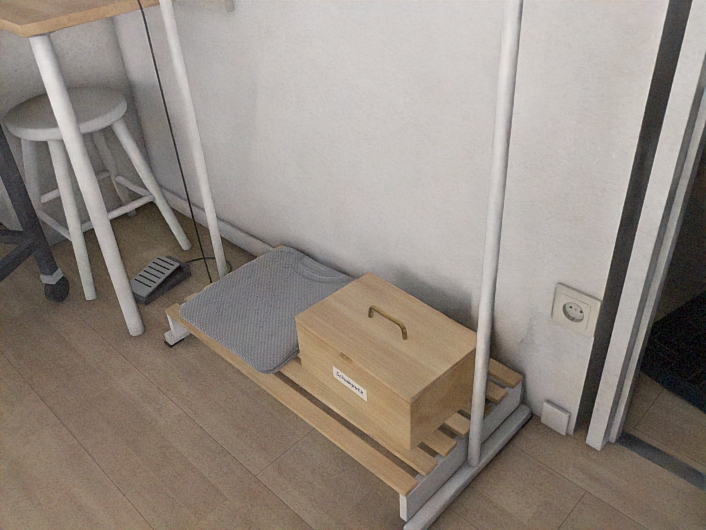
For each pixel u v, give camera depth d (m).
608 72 0.869
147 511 1.158
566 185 0.997
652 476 1.162
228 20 1.421
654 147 0.947
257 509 1.150
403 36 1.092
